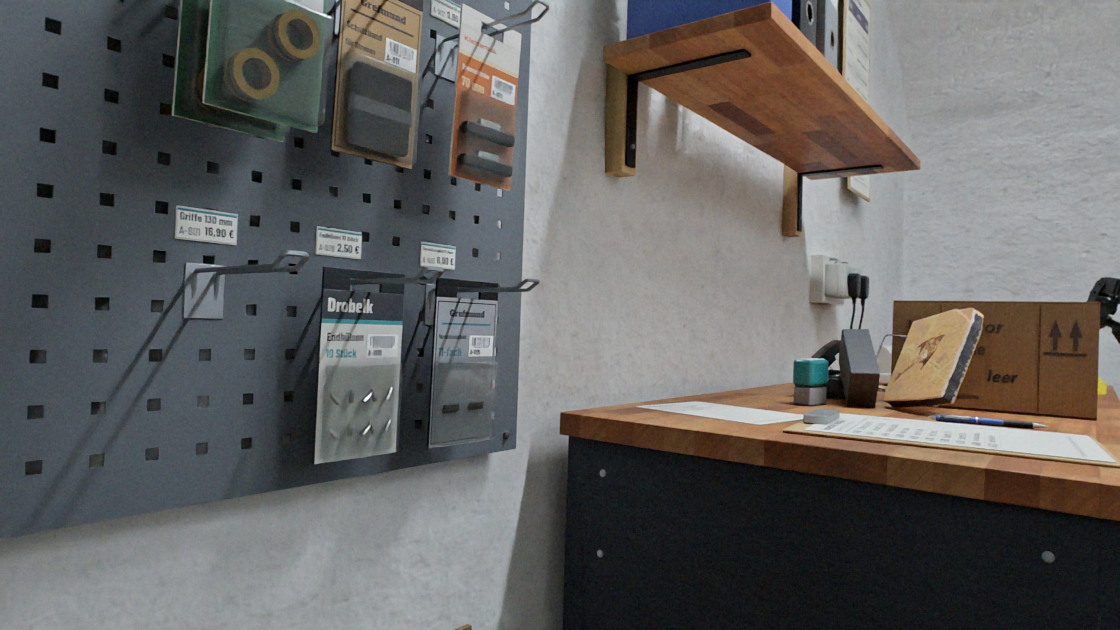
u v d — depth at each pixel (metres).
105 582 0.529
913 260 2.683
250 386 0.585
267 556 0.638
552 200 0.960
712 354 1.365
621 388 1.104
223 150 0.562
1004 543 0.622
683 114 1.254
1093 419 1.019
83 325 0.485
